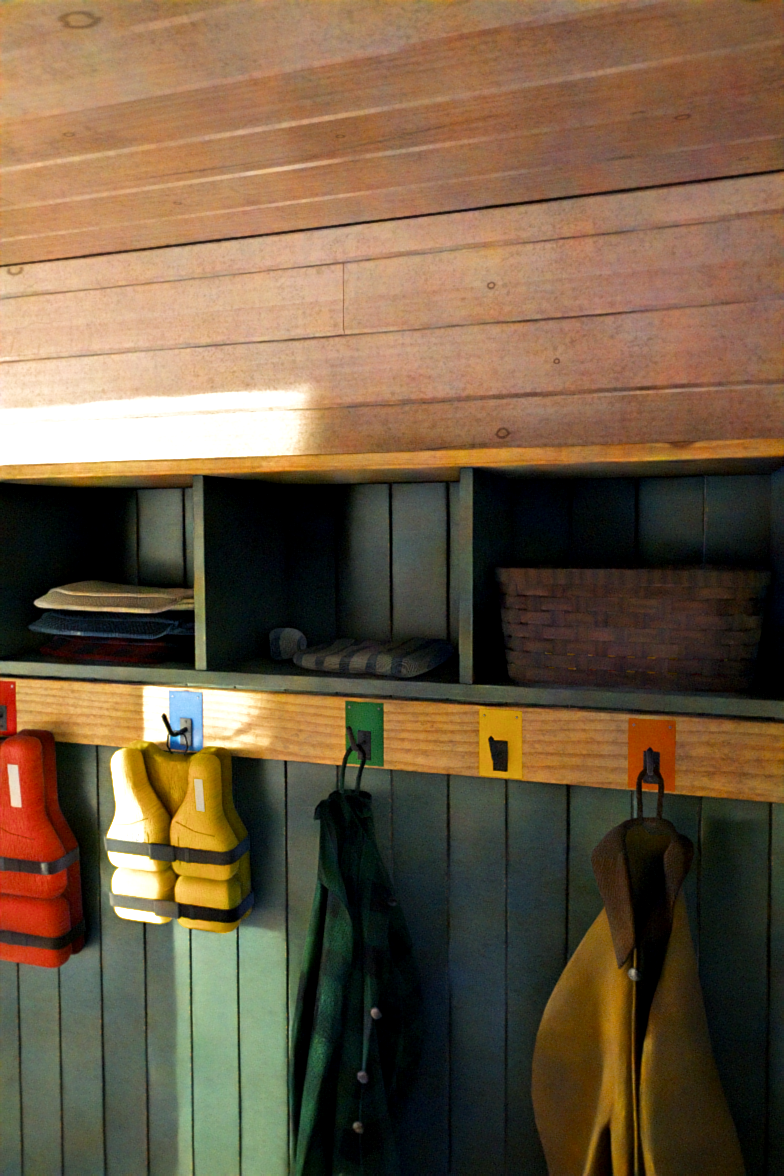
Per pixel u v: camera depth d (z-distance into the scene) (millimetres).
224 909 1507
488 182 1306
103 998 1705
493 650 1273
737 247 1294
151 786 1567
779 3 873
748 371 1298
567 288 1373
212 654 1291
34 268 1681
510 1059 1455
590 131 1143
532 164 1243
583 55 963
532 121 1115
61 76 1004
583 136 1157
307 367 1517
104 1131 1725
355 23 901
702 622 1076
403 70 992
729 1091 1348
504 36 926
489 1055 1466
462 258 1422
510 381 1409
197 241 1563
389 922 1468
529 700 1124
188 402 1593
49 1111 1761
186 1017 1648
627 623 1104
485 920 1455
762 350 1291
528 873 1428
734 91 1044
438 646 1341
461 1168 1492
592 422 1372
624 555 1352
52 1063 1752
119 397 1638
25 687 1696
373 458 1156
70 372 1669
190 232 1516
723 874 1333
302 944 1564
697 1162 1210
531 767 1394
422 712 1446
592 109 1084
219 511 1304
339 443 1506
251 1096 1613
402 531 1463
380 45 941
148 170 1260
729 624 1072
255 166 1247
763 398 1294
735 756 1297
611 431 1364
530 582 1138
